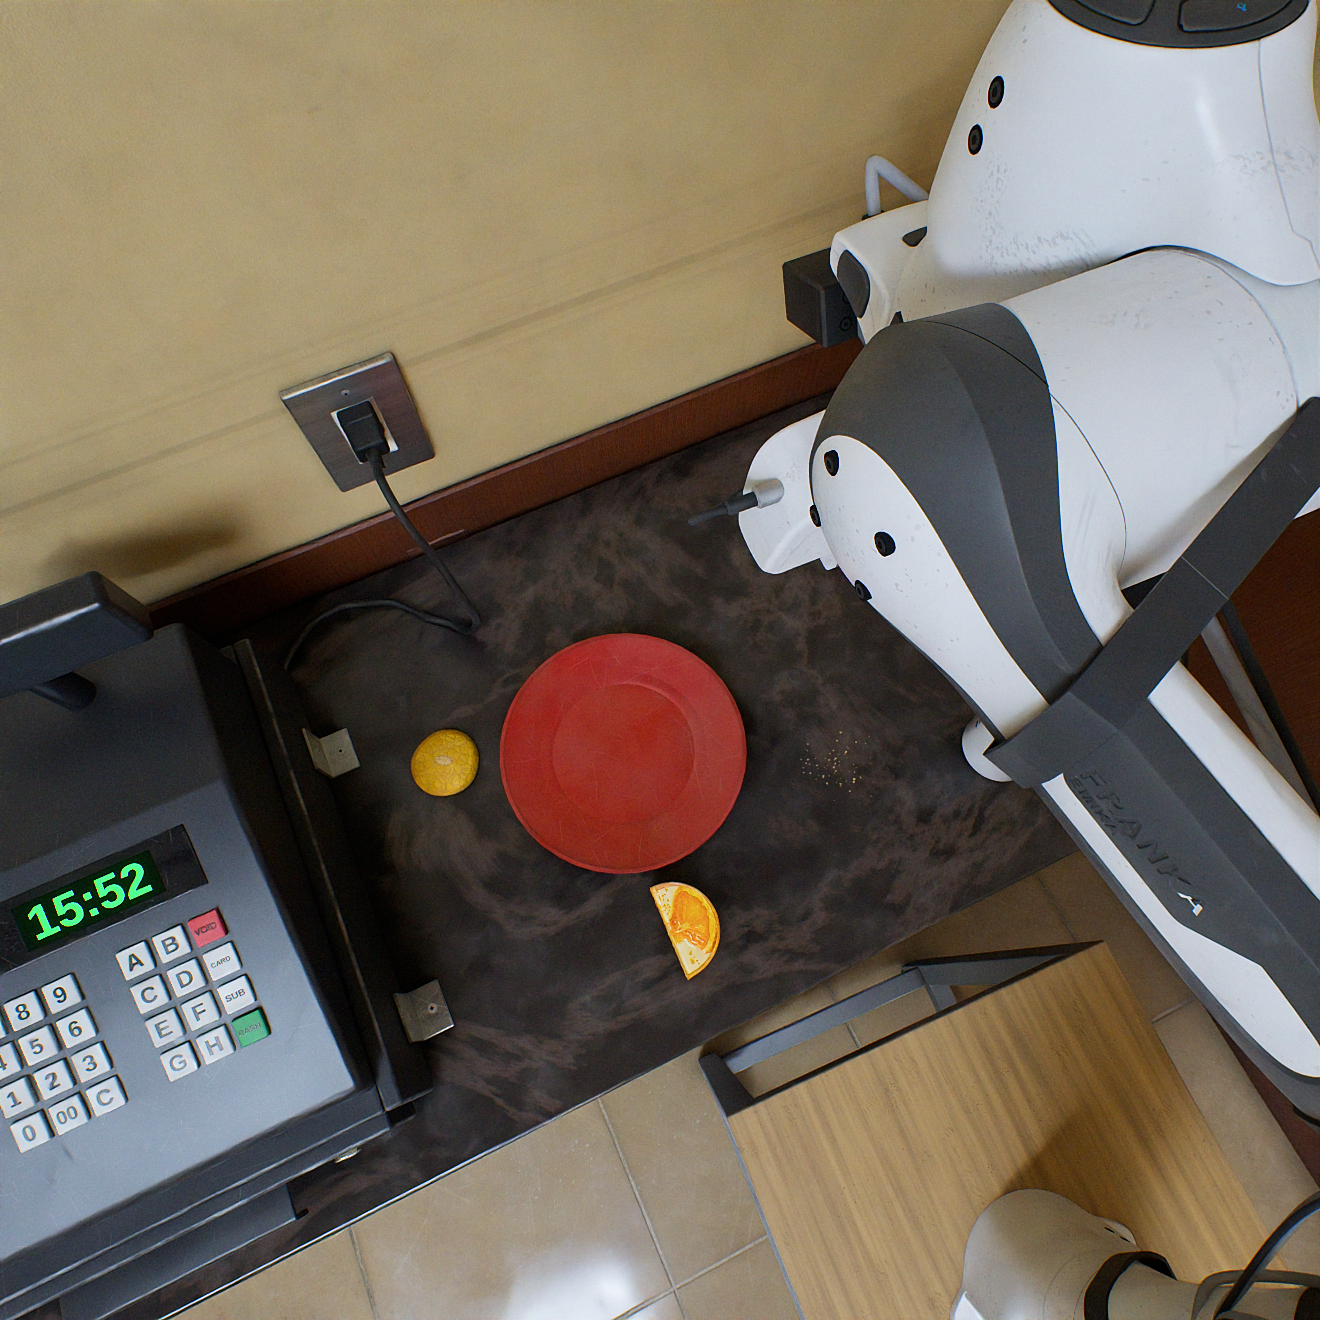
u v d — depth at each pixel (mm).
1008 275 298
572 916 762
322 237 541
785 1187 848
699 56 545
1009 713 249
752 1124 867
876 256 391
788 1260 828
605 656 829
